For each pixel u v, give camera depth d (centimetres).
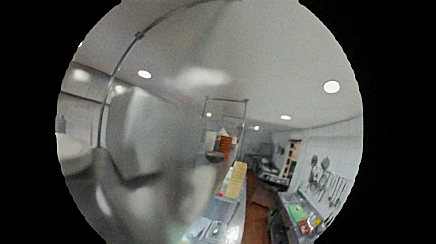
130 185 19.7
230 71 72.4
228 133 426.1
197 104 5.6
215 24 5.7
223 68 70.3
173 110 5.6
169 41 43.0
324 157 77.5
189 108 5.4
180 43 45.8
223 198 87.0
